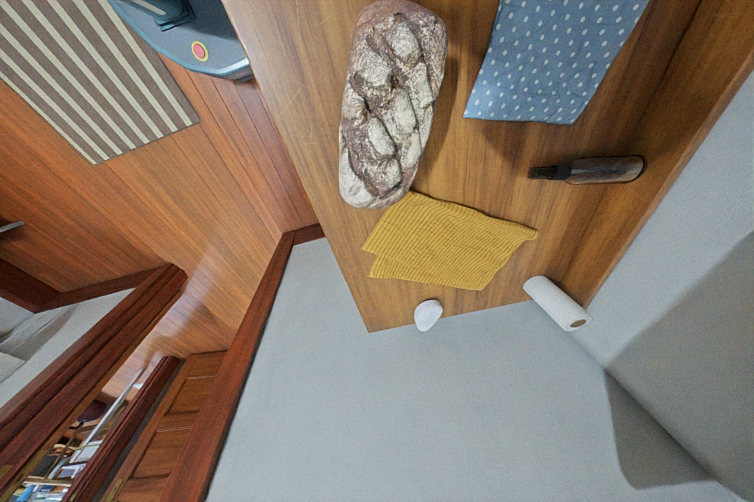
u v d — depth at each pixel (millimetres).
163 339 1963
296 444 456
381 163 187
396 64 149
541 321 522
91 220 1200
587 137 277
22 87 836
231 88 881
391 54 146
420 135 184
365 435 437
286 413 510
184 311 1737
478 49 217
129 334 1091
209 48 634
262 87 225
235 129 972
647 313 325
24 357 1015
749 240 220
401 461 393
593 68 226
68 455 3645
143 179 1081
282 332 713
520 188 316
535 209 340
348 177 191
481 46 215
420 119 175
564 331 491
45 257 1333
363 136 174
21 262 1345
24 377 892
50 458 3472
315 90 229
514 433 382
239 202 1189
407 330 598
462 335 546
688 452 318
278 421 501
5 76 813
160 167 1051
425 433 415
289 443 461
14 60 788
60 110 887
